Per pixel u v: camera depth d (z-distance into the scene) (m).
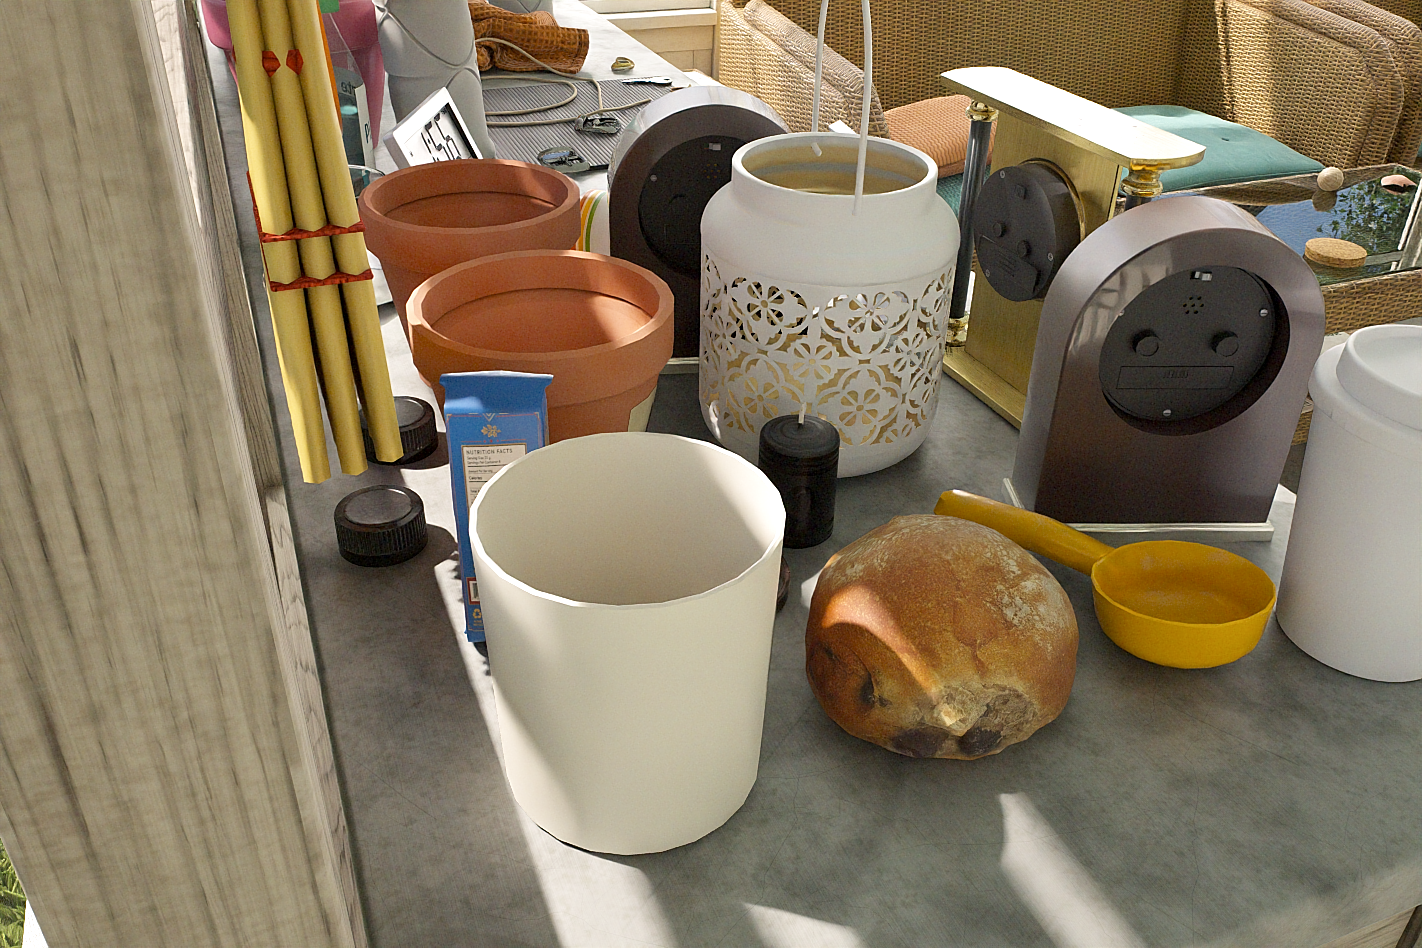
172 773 0.207
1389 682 0.466
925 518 0.450
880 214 0.514
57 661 0.188
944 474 0.587
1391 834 0.402
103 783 0.202
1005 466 0.595
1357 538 0.439
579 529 0.419
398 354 0.682
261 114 0.381
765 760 0.424
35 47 0.146
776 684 0.457
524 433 0.417
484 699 0.447
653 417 0.628
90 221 0.158
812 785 0.414
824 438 0.515
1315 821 0.406
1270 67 2.963
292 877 0.229
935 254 0.526
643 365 0.487
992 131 2.555
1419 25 3.469
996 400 0.639
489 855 0.386
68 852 0.207
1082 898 0.377
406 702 0.444
